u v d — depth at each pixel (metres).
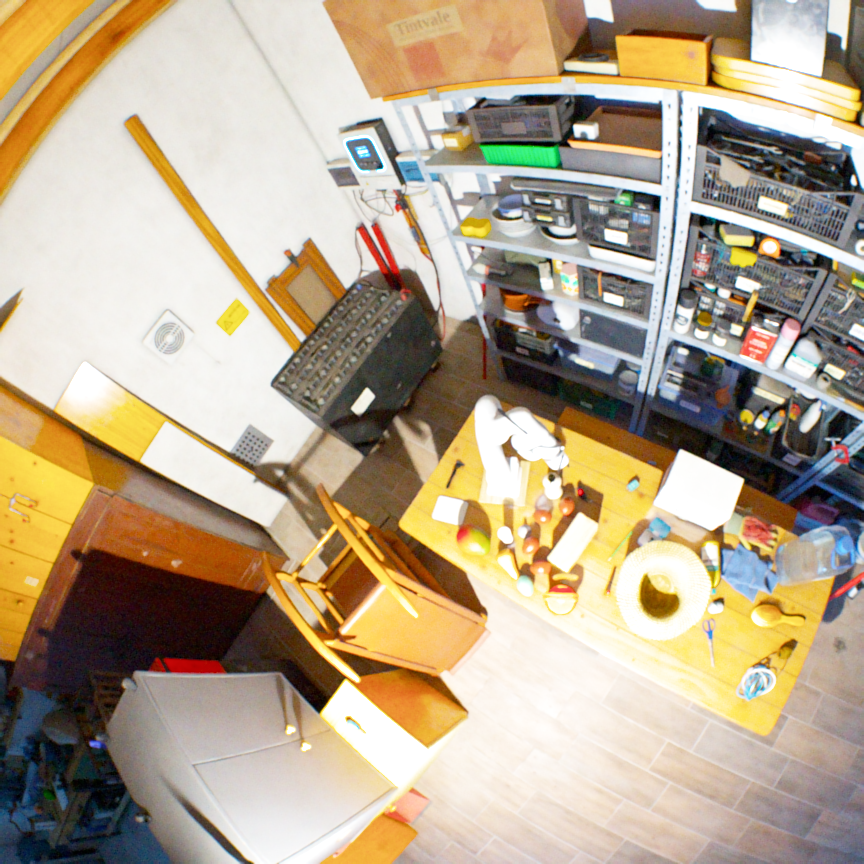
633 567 1.207
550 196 1.254
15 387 1.290
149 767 0.743
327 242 2.537
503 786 1.580
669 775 1.321
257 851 0.577
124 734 0.820
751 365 1.232
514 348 2.348
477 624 1.983
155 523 1.700
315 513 2.795
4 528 1.031
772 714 0.836
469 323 3.136
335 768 1.119
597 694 1.680
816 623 0.908
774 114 0.518
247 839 0.599
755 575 1.078
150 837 1.791
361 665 2.165
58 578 1.295
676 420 2.056
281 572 1.727
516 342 2.275
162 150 1.427
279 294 2.382
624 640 1.180
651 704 1.552
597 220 1.222
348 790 1.028
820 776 0.931
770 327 1.075
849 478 1.226
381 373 2.557
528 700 1.784
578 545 1.317
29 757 1.442
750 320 1.157
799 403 1.523
